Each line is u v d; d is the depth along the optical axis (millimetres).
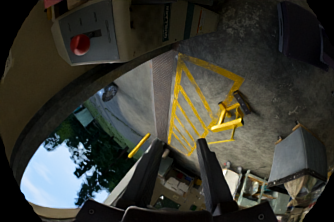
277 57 569
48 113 365
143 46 230
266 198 1349
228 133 1487
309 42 203
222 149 1838
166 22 242
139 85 1957
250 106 1020
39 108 323
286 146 697
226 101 1175
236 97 1009
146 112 2543
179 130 2231
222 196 52
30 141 233
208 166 84
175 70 1298
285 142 744
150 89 1849
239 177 1698
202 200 3893
